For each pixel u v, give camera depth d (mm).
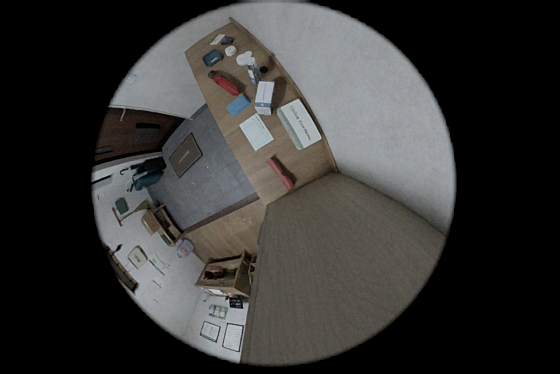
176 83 521
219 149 1364
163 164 1374
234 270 1746
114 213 613
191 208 1657
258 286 188
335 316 75
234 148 512
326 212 308
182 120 1191
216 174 1465
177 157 1394
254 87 421
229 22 223
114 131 301
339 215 267
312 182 545
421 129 60
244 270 1595
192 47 286
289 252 248
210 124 1263
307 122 392
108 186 477
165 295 774
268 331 84
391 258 97
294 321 93
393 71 50
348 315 66
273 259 249
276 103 445
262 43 294
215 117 466
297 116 387
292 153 513
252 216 1638
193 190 1552
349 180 377
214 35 269
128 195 1019
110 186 522
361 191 288
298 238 277
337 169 476
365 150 235
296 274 183
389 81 69
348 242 185
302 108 376
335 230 233
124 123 378
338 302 94
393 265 85
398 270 71
